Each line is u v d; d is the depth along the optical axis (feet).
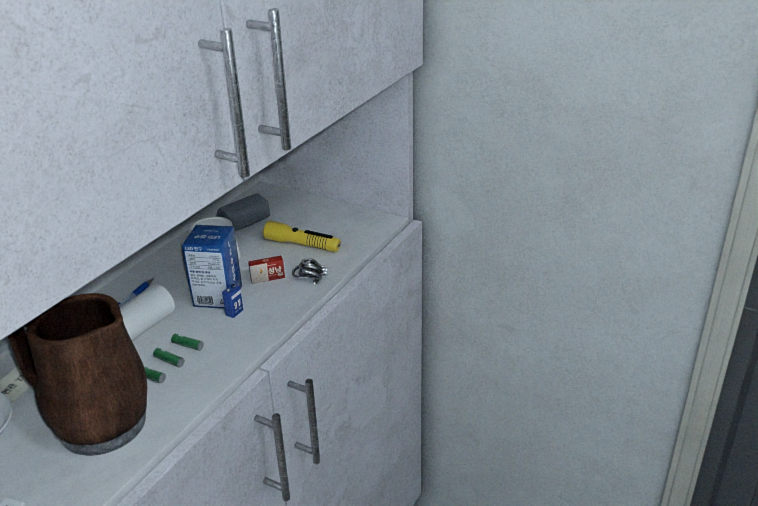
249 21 2.926
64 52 2.259
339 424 4.517
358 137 4.730
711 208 3.960
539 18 3.931
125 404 3.127
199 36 2.732
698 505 4.904
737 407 4.876
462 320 5.140
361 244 4.579
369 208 4.950
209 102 2.861
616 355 4.671
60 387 3.000
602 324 4.615
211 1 2.742
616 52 3.823
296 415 4.032
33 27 2.151
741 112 3.670
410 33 4.118
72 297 3.182
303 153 5.008
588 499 5.348
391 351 4.934
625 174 4.100
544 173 4.331
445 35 4.229
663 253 4.207
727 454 5.079
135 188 2.638
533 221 4.512
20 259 2.299
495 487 5.755
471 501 5.964
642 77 3.819
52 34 2.210
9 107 2.146
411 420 5.561
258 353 3.747
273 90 3.185
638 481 5.052
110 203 2.556
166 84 2.648
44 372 2.996
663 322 4.407
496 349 5.114
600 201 4.244
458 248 4.873
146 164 2.656
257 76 3.071
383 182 4.800
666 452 4.830
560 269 4.577
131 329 3.763
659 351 4.510
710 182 3.899
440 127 4.520
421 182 4.773
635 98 3.884
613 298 4.494
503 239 4.675
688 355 4.429
